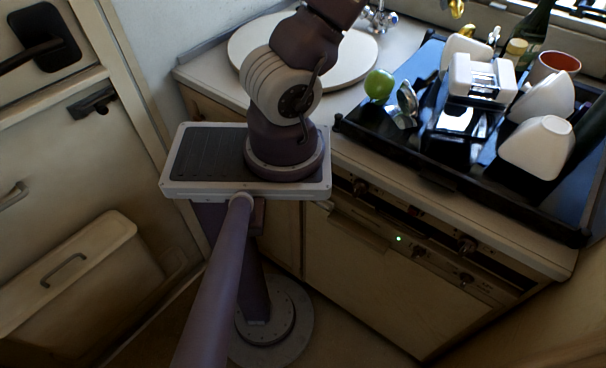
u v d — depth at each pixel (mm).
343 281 1124
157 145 952
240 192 454
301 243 1144
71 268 827
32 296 783
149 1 739
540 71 712
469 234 621
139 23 746
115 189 925
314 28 401
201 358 162
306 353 1282
